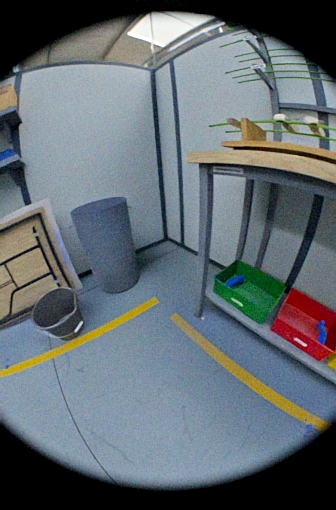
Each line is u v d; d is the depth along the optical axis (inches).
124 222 37.65
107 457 7.85
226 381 21.32
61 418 12.80
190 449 10.33
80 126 31.19
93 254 36.84
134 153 45.92
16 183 25.69
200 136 36.20
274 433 8.87
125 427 14.24
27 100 16.11
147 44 51.66
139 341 31.03
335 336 13.32
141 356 27.78
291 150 10.09
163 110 40.62
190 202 51.31
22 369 19.39
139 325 34.87
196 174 44.05
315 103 10.14
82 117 29.98
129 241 41.31
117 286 43.35
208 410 16.84
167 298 42.19
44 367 22.03
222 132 30.65
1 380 13.74
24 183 28.28
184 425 14.77
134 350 29.03
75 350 27.76
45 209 34.24
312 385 13.79
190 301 40.60
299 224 25.61
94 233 33.52
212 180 19.78
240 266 34.96
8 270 28.09
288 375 18.33
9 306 30.41
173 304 40.17
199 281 29.50
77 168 37.00
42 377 19.66
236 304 27.61
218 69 19.41
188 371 24.37
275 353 23.70
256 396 17.03
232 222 40.96
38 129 23.80
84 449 8.19
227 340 29.31
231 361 24.84
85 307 39.77
